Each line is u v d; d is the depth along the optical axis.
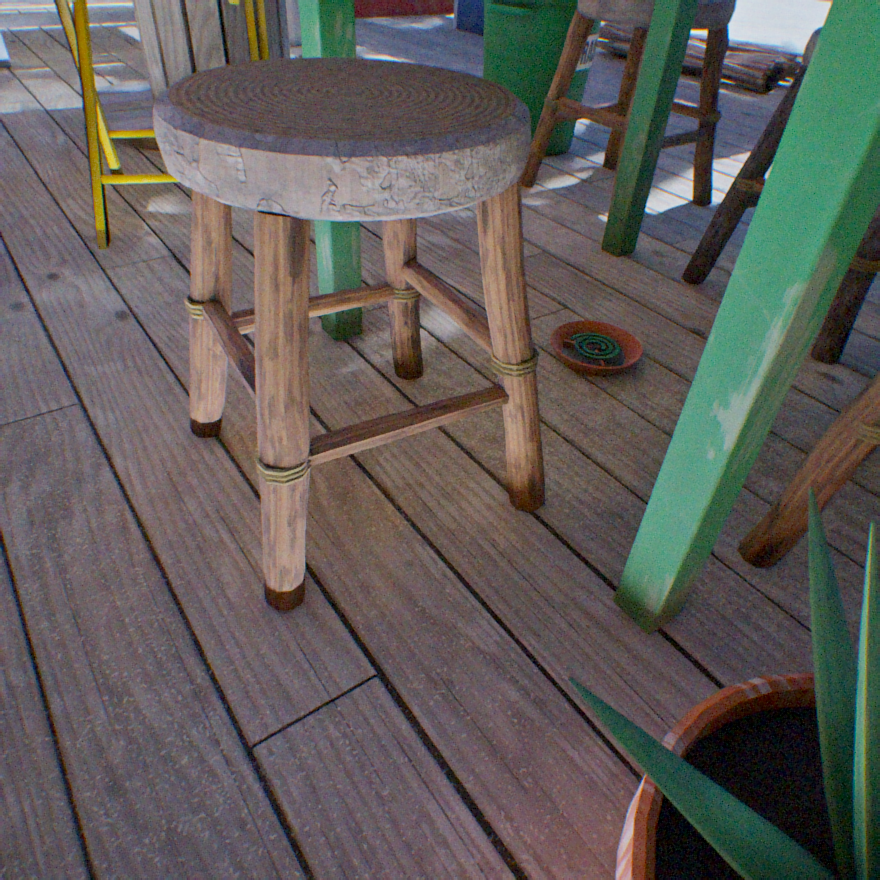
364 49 3.183
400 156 0.494
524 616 0.724
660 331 1.218
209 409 0.893
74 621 0.694
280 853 0.537
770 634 0.719
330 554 0.778
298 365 0.586
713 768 0.389
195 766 0.586
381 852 0.541
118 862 0.526
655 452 0.949
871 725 0.263
